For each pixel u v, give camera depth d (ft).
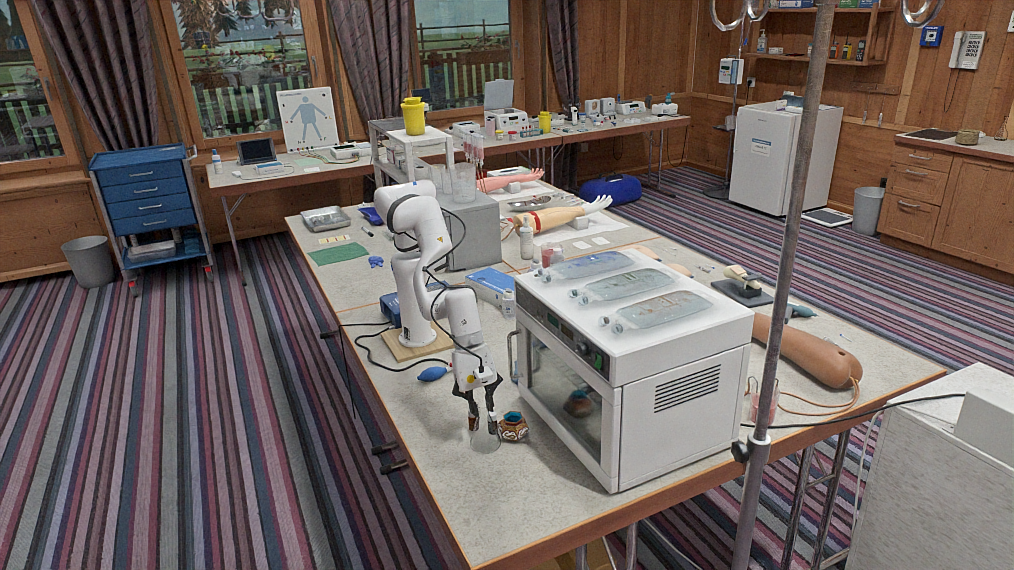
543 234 9.832
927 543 5.244
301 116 15.790
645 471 4.734
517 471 4.997
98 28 13.926
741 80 17.694
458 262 8.590
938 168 13.483
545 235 9.774
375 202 5.645
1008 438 4.505
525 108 20.144
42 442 9.554
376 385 6.197
